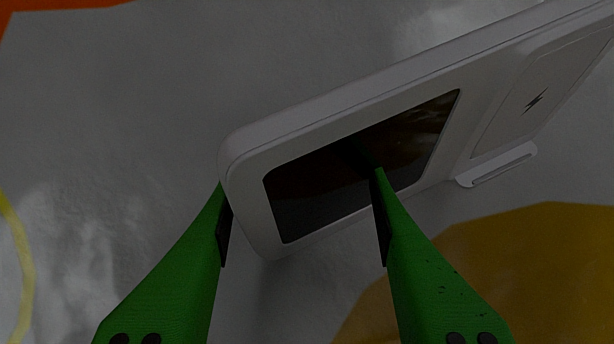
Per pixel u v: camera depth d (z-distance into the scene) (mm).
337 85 214
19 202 186
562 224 224
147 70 200
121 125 196
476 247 216
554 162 228
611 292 225
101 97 196
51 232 186
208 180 199
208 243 123
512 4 234
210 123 202
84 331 184
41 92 192
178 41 204
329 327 200
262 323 196
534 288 218
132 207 193
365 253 207
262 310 197
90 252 188
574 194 227
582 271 223
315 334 199
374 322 204
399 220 132
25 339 181
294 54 212
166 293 106
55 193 188
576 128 232
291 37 213
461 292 106
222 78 205
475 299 104
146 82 200
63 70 194
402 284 114
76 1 199
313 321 200
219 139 202
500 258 217
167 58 202
